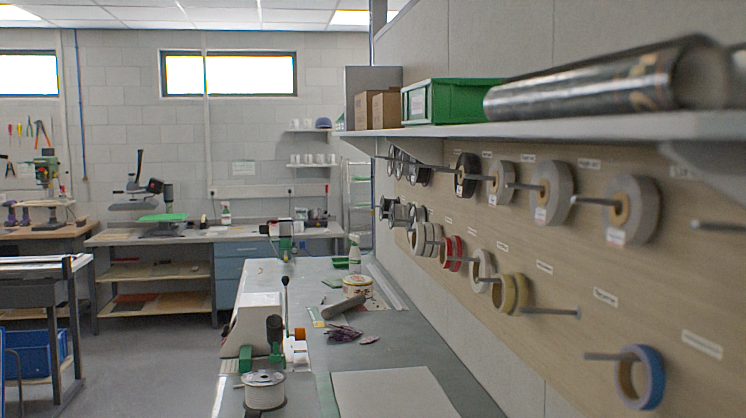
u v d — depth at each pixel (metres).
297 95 6.113
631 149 1.073
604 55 0.852
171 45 5.784
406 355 2.252
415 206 2.563
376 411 1.799
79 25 5.511
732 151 0.643
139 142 5.855
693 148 0.637
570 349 1.322
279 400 1.838
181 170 5.942
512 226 1.629
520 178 1.566
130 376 4.367
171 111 5.865
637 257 1.065
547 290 1.427
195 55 5.928
